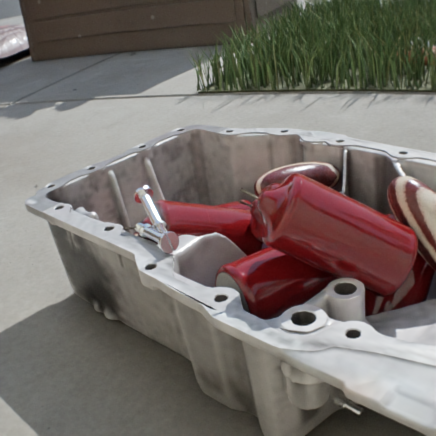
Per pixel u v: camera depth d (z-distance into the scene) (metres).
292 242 0.364
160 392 0.478
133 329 0.562
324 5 1.797
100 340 0.553
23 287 0.662
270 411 0.389
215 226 0.492
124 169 0.650
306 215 0.357
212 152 0.697
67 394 0.489
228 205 0.622
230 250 0.490
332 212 0.361
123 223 0.656
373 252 0.365
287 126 1.030
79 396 0.485
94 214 0.534
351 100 1.121
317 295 0.368
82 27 2.015
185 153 0.705
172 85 1.433
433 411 0.267
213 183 0.716
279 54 1.219
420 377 0.288
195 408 0.455
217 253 0.482
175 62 1.691
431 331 0.357
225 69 1.292
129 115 1.244
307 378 0.346
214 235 0.475
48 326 0.585
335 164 0.601
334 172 0.582
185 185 0.715
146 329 0.537
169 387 0.482
